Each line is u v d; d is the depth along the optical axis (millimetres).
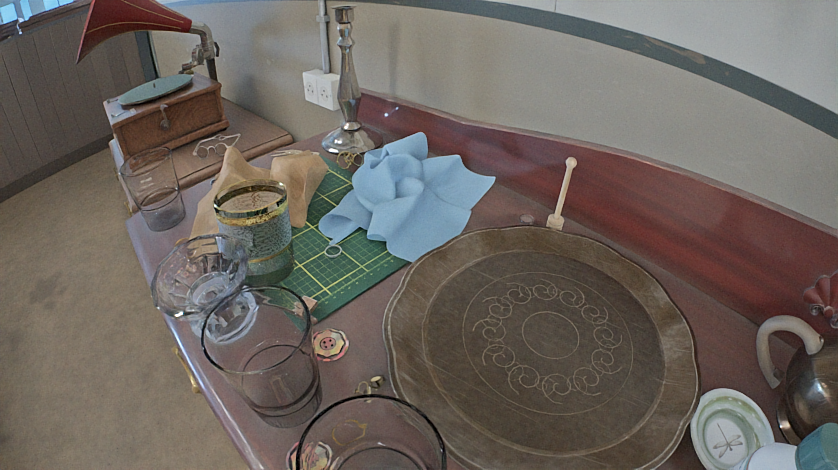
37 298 1495
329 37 775
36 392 1095
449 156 592
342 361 342
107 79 2646
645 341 333
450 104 633
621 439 260
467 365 321
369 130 676
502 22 490
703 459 229
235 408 297
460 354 330
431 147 647
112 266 1721
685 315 377
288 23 862
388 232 442
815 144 268
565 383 304
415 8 582
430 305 373
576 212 500
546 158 497
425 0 560
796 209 309
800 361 237
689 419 254
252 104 1233
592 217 484
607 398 290
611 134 457
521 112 543
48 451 923
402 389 291
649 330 343
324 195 545
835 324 271
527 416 282
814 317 293
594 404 286
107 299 1541
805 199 297
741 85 308
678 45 342
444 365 321
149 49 2784
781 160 305
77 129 2624
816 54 232
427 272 398
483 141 562
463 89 598
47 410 1048
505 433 272
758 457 159
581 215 496
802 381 223
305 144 682
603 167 441
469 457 248
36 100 2214
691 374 289
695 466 245
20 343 1263
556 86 482
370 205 489
